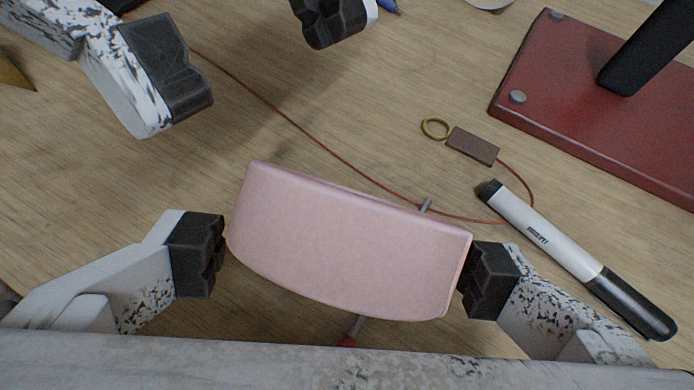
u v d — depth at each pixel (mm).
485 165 273
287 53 311
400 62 324
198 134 255
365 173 256
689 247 258
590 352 72
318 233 75
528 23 385
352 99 292
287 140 262
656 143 290
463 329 207
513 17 387
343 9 90
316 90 292
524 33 374
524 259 99
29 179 221
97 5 56
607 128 292
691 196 266
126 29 59
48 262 197
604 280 217
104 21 57
